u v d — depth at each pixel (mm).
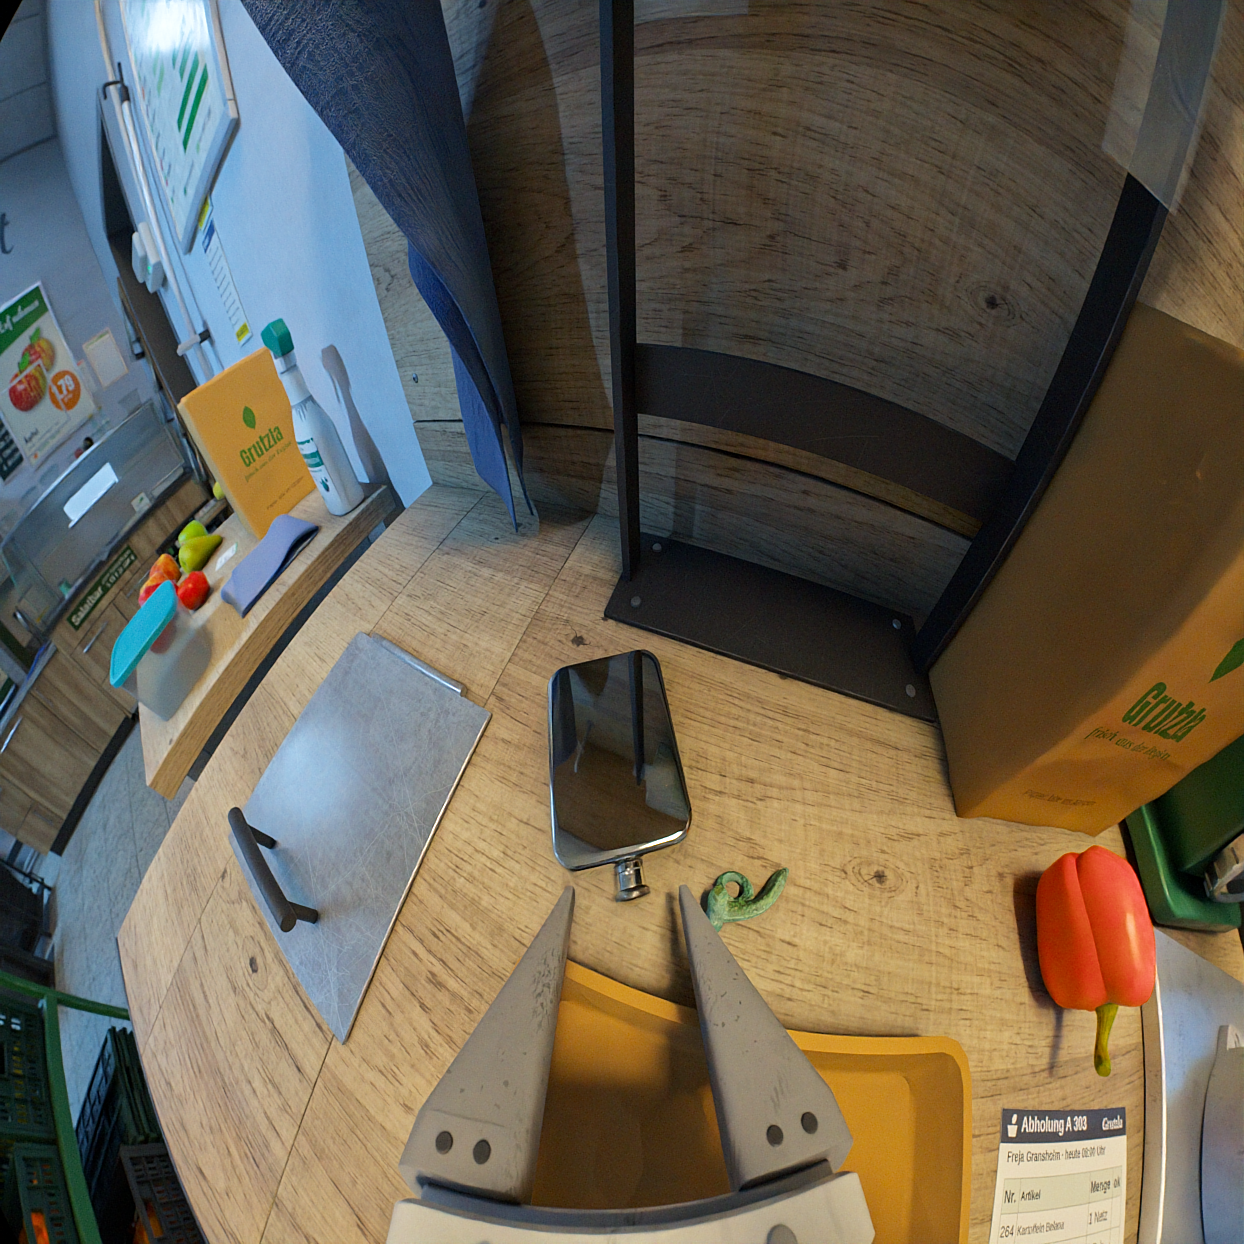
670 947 149
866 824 180
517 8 102
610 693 208
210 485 1306
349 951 122
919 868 160
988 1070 88
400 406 379
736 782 201
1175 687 63
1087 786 125
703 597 284
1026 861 148
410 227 115
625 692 208
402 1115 87
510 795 191
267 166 167
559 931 109
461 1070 56
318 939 120
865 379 200
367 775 183
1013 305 124
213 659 251
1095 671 90
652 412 217
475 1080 54
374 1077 93
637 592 286
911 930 141
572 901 127
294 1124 64
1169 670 63
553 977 90
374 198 193
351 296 284
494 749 208
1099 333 71
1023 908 131
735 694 237
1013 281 117
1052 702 115
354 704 213
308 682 225
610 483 334
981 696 179
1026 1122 64
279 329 253
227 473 325
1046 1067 76
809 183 142
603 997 118
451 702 222
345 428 443
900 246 141
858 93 101
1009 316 129
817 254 165
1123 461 76
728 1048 70
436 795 182
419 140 101
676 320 224
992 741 159
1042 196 81
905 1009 119
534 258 218
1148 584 64
